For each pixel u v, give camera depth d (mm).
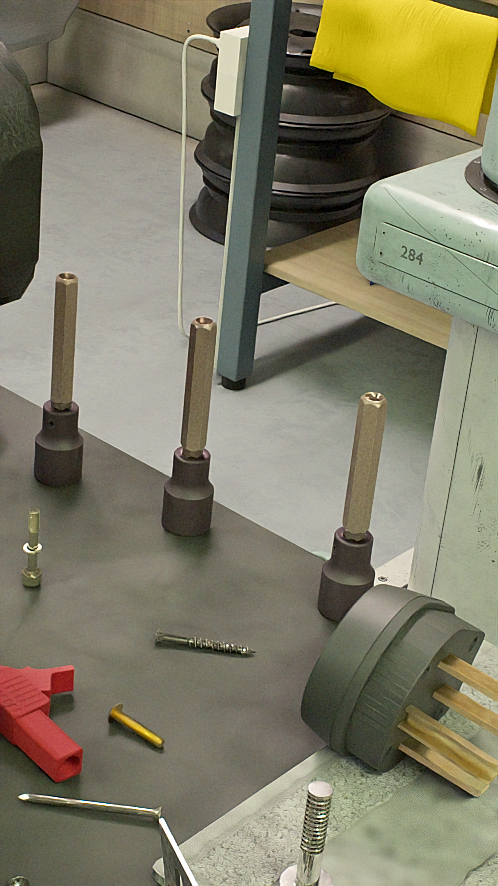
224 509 780
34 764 610
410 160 3481
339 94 3181
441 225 1195
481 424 1303
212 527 765
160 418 2666
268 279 2728
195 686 660
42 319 2948
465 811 603
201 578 727
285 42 2516
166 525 758
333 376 2856
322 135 3198
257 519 2423
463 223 1186
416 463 2614
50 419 772
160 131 3903
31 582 708
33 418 840
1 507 763
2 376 2743
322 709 595
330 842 582
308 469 2565
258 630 697
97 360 2826
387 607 597
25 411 846
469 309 1199
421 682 588
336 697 589
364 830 589
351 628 593
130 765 615
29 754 610
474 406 1303
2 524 751
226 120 3247
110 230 3340
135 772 611
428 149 3442
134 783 606
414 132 3453
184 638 681
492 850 587
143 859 572
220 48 2535
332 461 2594
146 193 3540
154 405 2703
